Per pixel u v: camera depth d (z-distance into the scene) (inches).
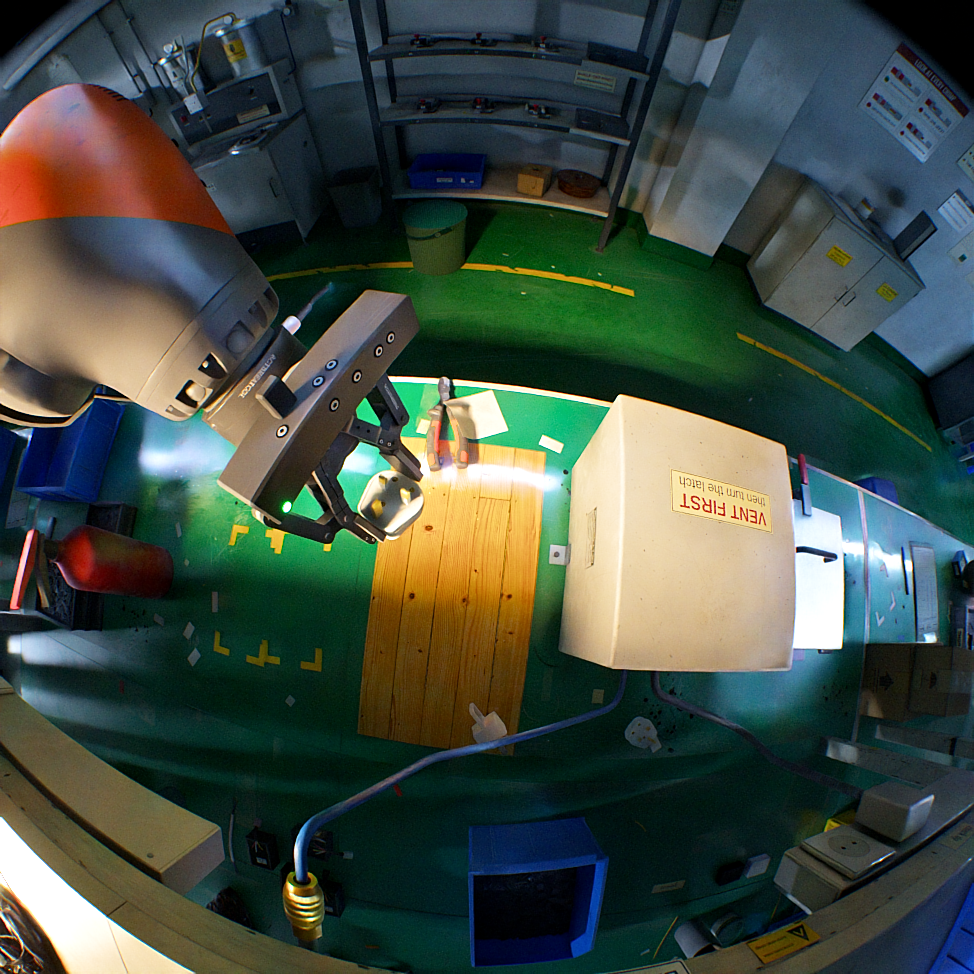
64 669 23.69
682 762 22.65
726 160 34.69
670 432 15.59
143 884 5.10
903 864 4.71
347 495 25.50
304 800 22.61
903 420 61.74
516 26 21.42
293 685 23.77
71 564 14.85
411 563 24.76
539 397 26.39
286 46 22.09
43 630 24.20
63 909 3.31
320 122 42.85
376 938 20.63
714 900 20.37
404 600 24.44
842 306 49.11
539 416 26.17
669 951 19.60
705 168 38.63
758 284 62.25
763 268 58.31
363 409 26.40
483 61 29.55
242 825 22.14
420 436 26.02
